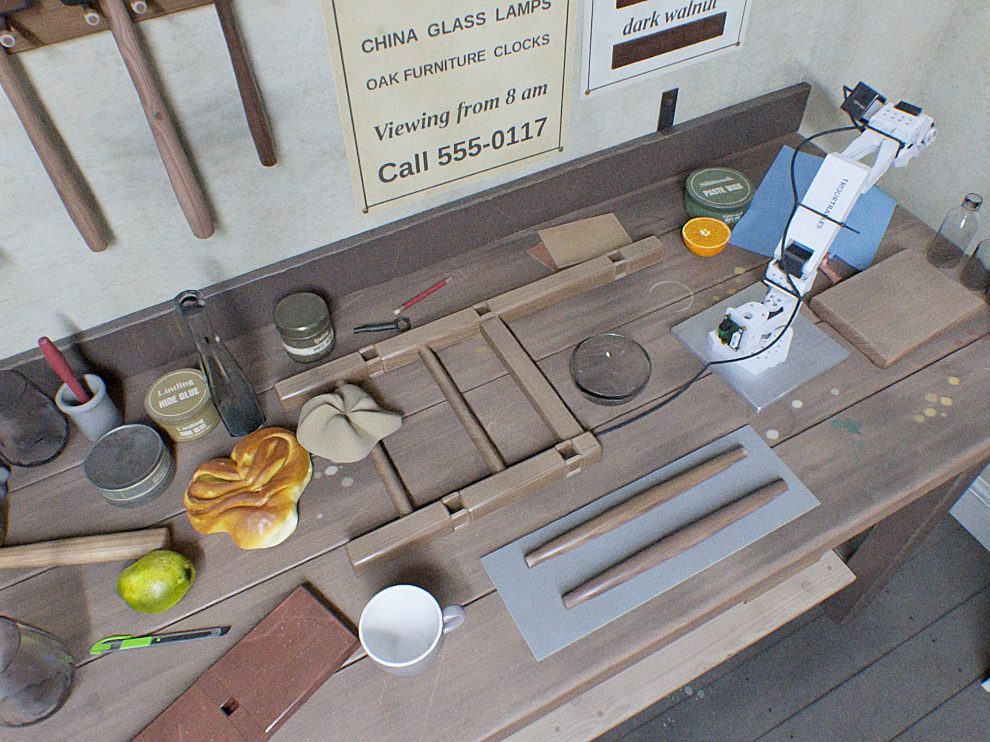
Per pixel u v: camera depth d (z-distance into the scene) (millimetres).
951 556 1781
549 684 767
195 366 1052
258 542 853
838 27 1272
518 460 941
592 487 913
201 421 954
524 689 765
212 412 967
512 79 1029
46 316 941
